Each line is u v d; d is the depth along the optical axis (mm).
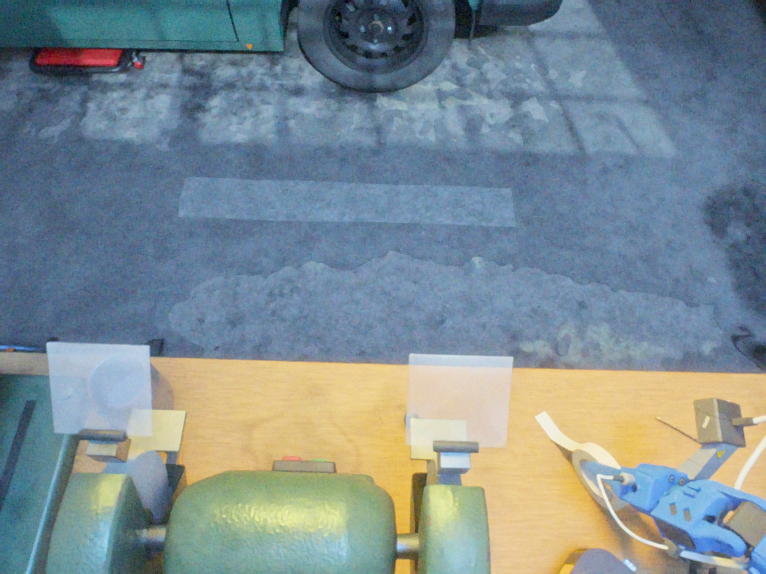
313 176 2047
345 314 1766
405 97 2268
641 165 2104
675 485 513
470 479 652
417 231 1930
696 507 475
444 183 2041
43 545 587
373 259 1871
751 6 2643
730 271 1870
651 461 665
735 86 2344
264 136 2144
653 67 2393
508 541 618
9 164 2056
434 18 1956
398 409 693
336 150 2113
